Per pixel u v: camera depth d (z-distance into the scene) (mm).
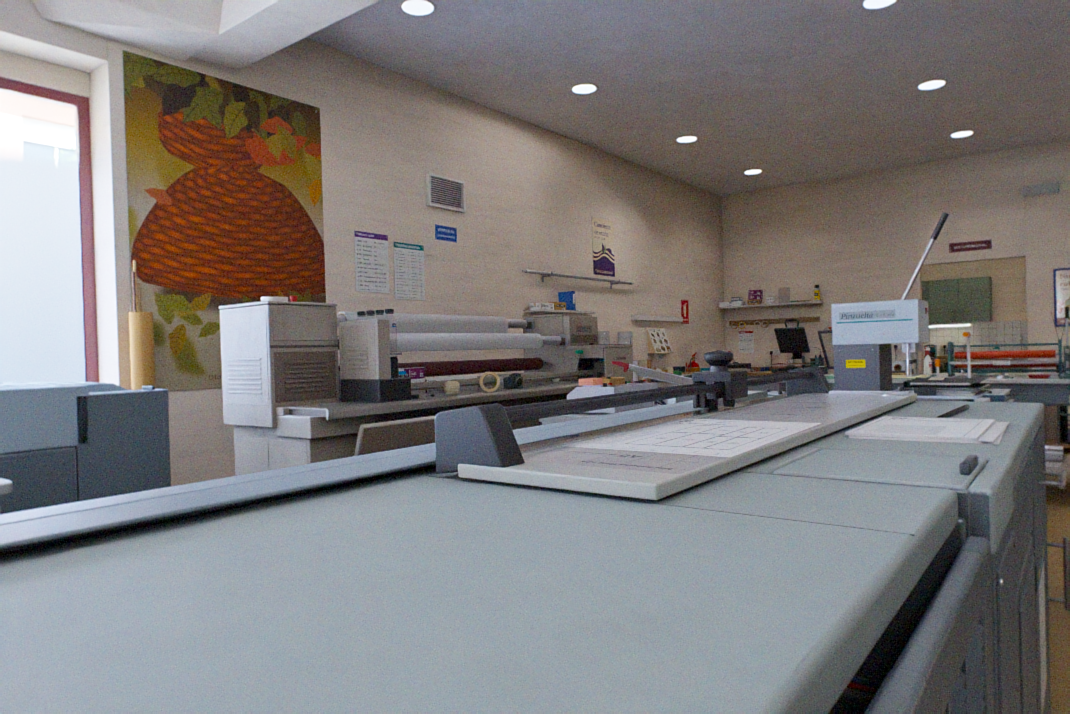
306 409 3104
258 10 3537
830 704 374
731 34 4777
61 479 2291
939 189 8307
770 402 1676
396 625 419
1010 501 892
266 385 3197
